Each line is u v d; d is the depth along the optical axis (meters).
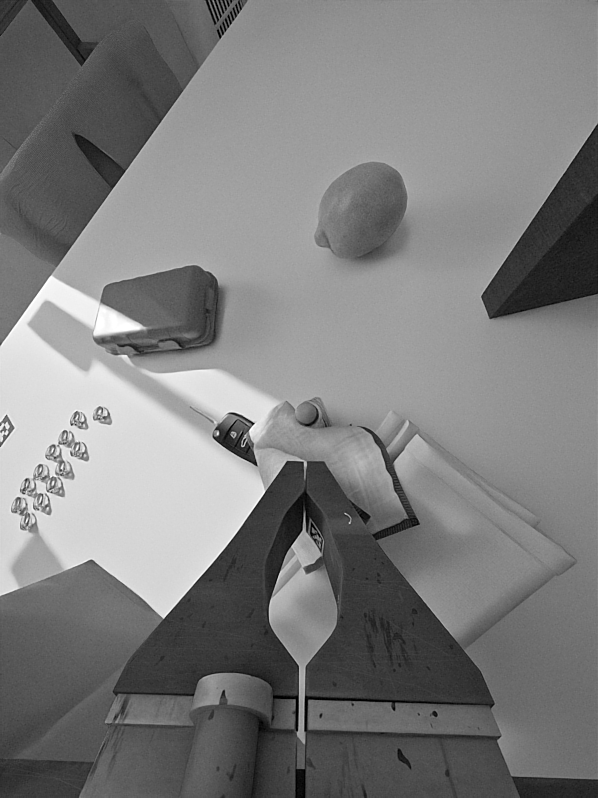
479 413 0.213
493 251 0.241
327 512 0.098
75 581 0.253
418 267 0.259
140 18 0.679
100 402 0.343
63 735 0.151
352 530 0.091
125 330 0.294
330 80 0.361
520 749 0.164
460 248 0.251
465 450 0.210
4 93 0.581
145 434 0.309
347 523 0.093
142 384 0.329
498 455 0.203
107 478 0.310
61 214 0.533
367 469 0.170
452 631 0.142
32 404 0.383
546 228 0.148
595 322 0.205
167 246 0.378
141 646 0.062
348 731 0.051
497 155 0.262
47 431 0.360
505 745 0.166
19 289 0.759
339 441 0.183
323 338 0.271
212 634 0.064
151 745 0.050
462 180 0.267
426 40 0.326
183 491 0.276
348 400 0.248
